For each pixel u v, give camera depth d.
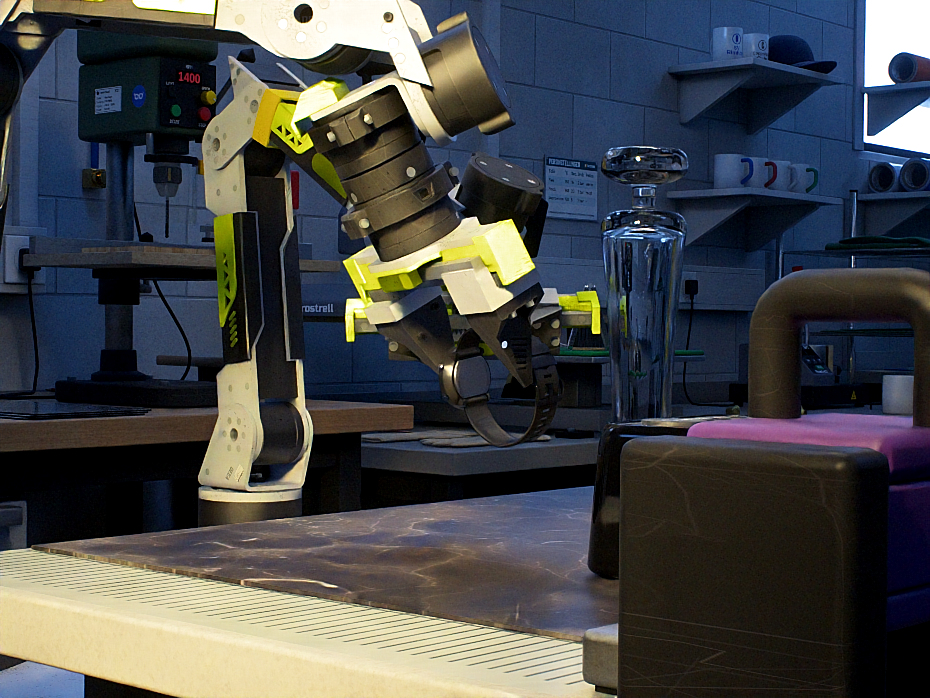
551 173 4.233
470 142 4.011
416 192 1.021
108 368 2.798
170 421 2.411
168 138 2.704
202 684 0.741
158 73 2.669
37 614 0.824
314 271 2.752
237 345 1.509
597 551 0.889
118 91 2.721
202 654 0.741
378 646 0.713
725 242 4.840
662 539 0.543
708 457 0.531
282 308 1.535
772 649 0.516
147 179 3.303
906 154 5.853
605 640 0.621
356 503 2.778
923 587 0.553
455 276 1.002
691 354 3.414
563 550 1.001
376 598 0.820
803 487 0.509
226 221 1.518
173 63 2.677
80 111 2.790
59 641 0.812
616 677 0.617
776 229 4.845
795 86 4.801
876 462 0.510
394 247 1.032
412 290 1.100
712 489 0.530
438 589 0.849
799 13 5.120
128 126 2.705
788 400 0.604
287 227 1.548
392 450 2.914
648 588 0.546
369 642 0.722
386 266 1.042
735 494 0.524
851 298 0.582
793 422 0.581
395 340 1.119
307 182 3.621
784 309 0.600
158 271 2.623
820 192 5.234
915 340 0.570
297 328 1.539
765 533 0.517
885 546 0.514
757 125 4.885
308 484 3.090
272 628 0.752
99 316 3.225
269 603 0.818
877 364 5.484
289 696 0.704
